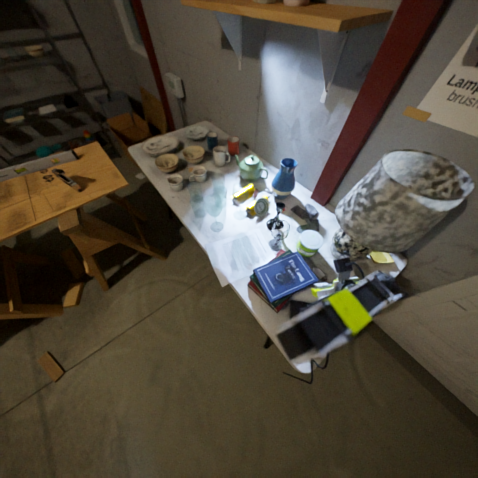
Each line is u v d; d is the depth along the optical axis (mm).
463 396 1041
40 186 1031
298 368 577
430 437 999
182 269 1574
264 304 687
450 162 477
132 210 1630
